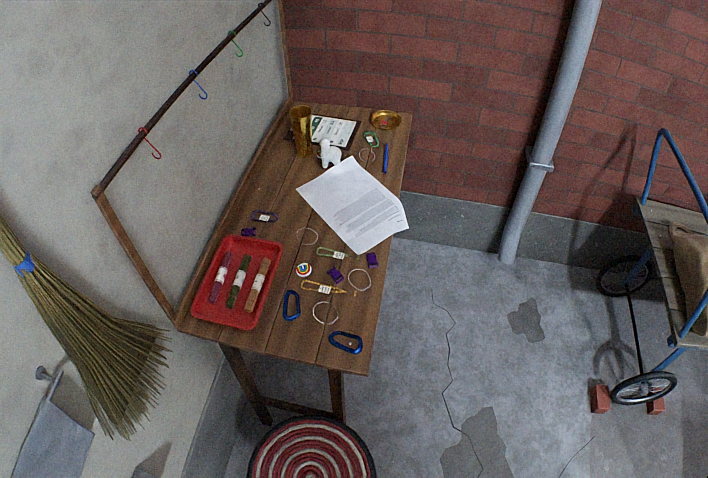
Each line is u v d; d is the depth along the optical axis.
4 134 0.385
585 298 1.715
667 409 1.326
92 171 0.580
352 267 0.973
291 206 1.104
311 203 1.109
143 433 0.792
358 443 1.007
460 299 1.741
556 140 1.278
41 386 0.487
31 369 0.467
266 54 1.220
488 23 1.133
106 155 0.609
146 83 0.679
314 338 0.857
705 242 0.960
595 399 1.365
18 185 0.425
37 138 0.446
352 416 1.430
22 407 0.442
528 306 1.704
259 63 1.182
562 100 1.159
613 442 1.280
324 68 1.386
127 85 0.626
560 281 1.781
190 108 0.854
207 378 1.124
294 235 1.039
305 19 1.256
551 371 1.504
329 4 1.202
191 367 1.019
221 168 1.060
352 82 1.407
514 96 1.297
